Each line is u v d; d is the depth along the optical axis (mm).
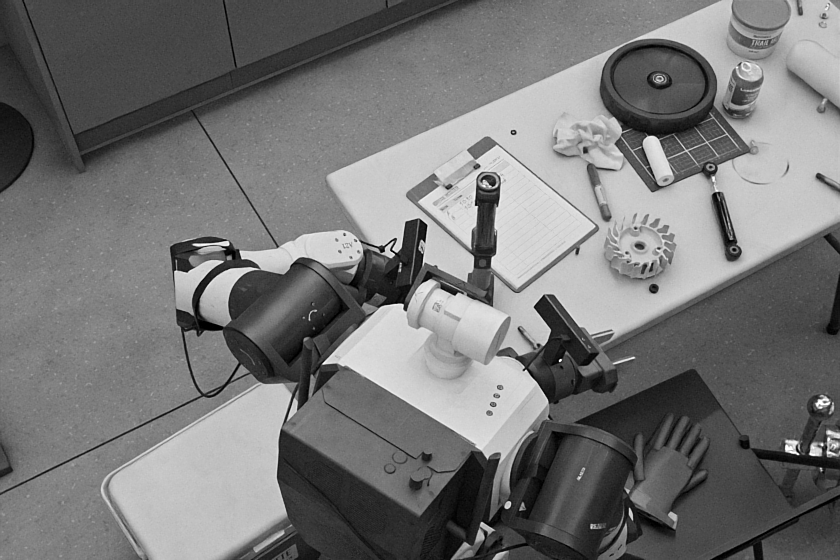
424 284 1411
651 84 2463
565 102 2486
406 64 3554
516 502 1415
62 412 2914
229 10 3153
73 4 2875
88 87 3098
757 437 2884
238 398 2659
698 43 2581
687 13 3676
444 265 2259
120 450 2858
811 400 2398
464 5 3691
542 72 3538
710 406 2429
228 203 3266
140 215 3243
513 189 2353
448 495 1391
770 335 3042
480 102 3472
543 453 1434
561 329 1785
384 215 2323
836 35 2596
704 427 2403
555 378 1840
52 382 2959
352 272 1944
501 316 1391
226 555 2348
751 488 2331
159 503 2400
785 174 2383
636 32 3630
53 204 3262
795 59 2479
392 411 1413
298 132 3407
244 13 3189
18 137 3369
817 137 2436
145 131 3407
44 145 3377
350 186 2362
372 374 1449
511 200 2338
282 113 3446
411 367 1466
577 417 2912
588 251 2278
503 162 2391
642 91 2450
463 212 2322
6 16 3199
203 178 3314
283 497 1495
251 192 3288
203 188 3295
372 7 3431
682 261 2266
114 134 3368
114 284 3119
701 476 2321
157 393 2943
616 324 2189
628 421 2409
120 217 3239
